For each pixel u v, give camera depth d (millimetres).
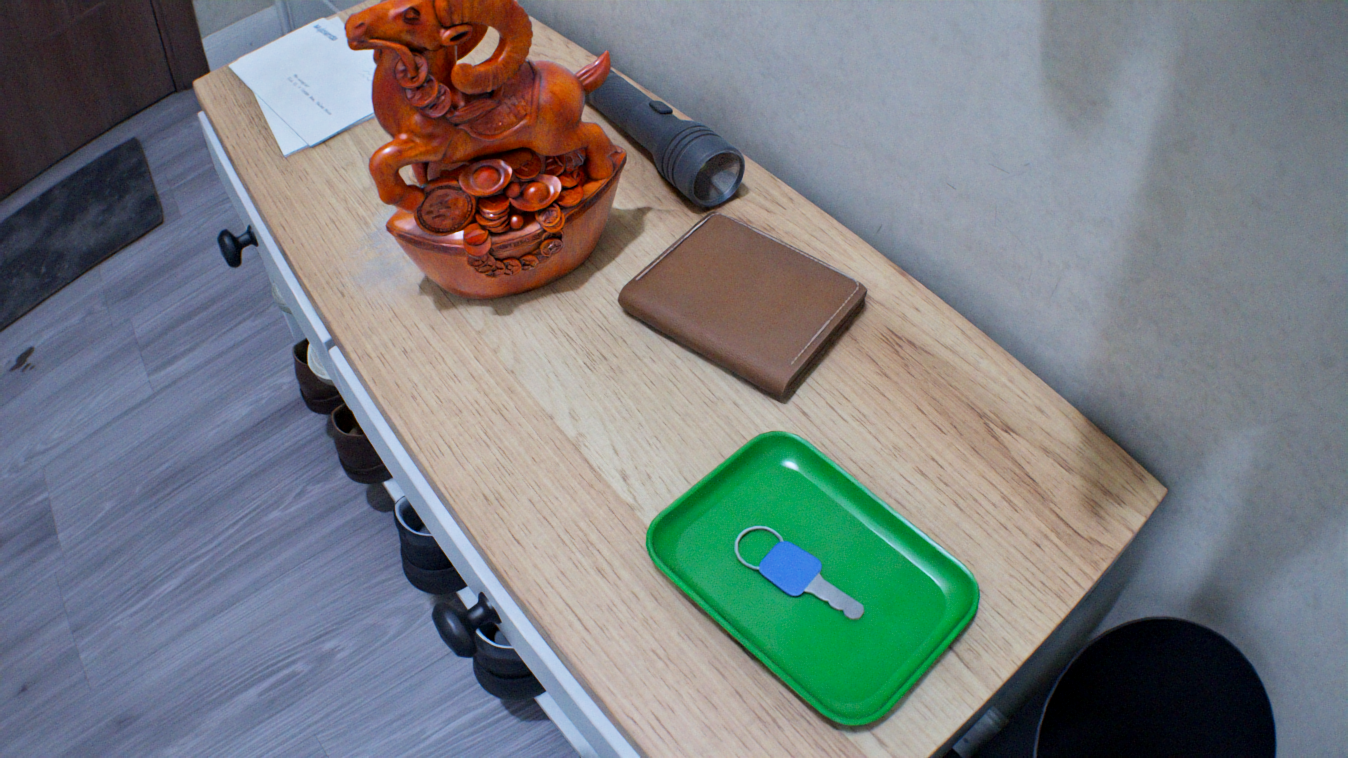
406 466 476
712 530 416
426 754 790
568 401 470
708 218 540
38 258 1286
